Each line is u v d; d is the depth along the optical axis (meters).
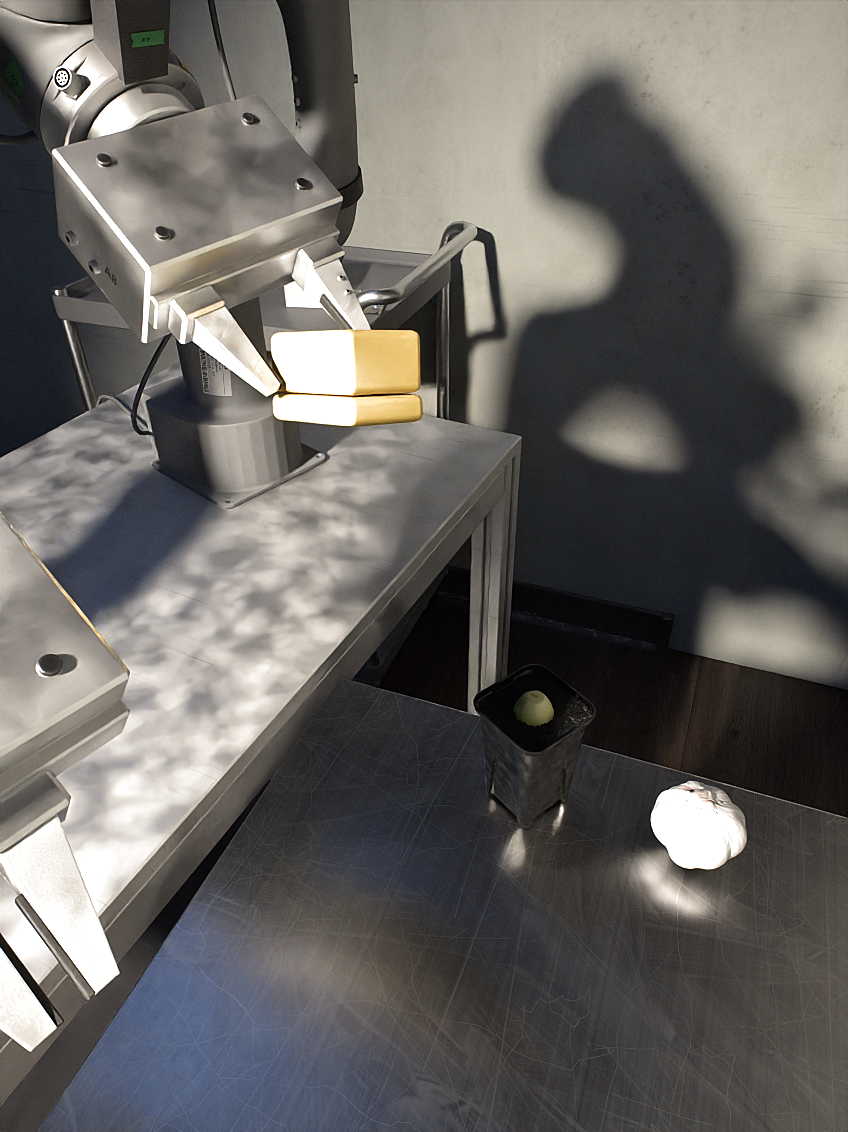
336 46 0.601
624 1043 0.402
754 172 1.303
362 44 1.406
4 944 0.210
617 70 1.293
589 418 1.637
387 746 0.551
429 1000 0.419
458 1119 0.378
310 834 0.498
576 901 0.461
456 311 1.612
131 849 0.489
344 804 0.515
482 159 1.438
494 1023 0.410
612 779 0.527
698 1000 0.418
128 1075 0.395
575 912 0.456
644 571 1.793
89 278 1.444
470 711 1.120
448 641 1.920
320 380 0.360
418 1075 0.392
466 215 1.501
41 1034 0.204
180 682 0.599
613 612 1.874
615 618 1.882
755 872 0.474
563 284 1.507
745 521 1.641
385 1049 0.401
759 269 1.377
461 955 0.437
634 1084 0.388
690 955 0.436
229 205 0.378
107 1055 0.402
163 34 0.366
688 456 1.607
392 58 1.401
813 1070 0.393
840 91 1.210
